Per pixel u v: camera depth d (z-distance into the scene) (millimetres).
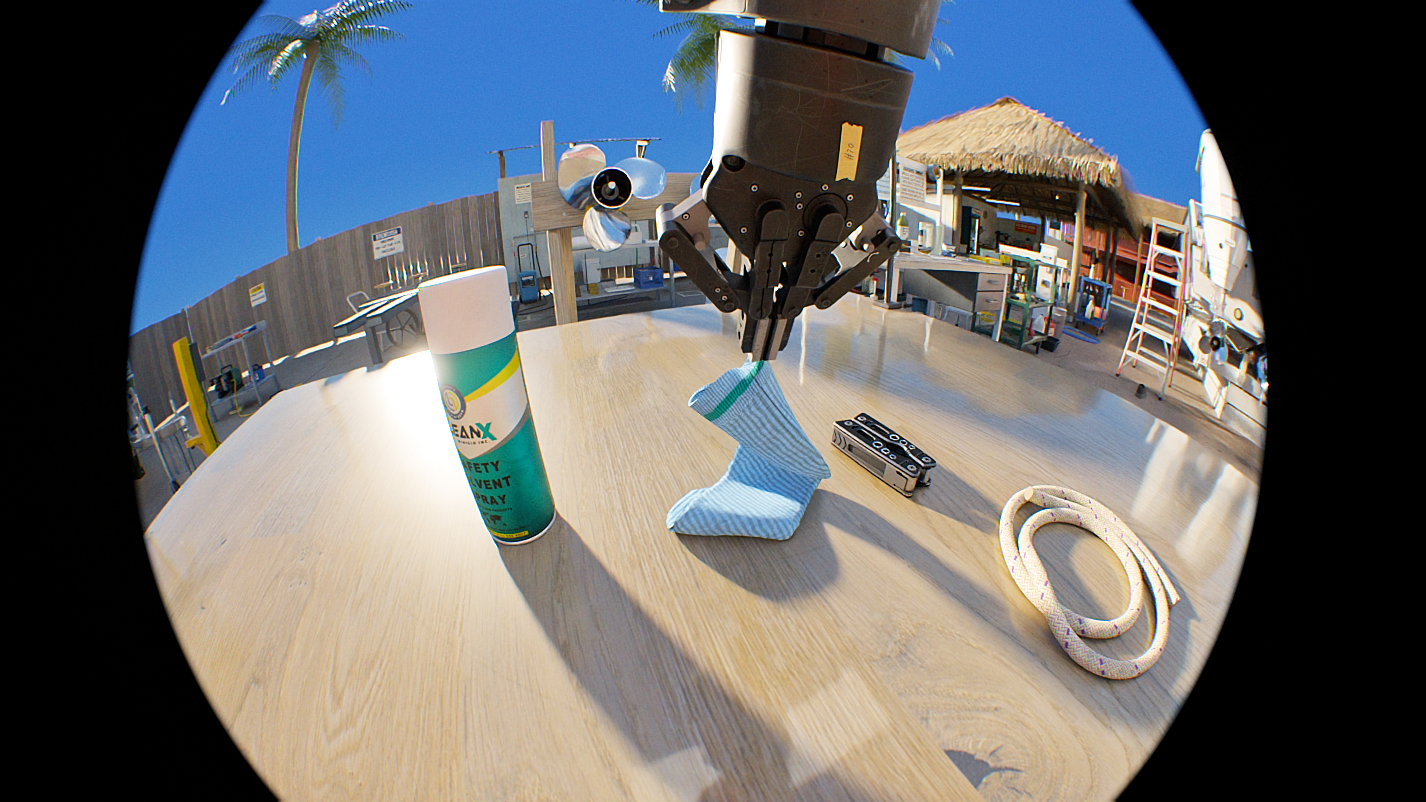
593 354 642
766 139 109
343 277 4348
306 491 271
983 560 207
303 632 132
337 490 283
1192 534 122
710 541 259
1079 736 69
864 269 179
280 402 512
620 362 599
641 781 113
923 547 231
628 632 192
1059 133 3503
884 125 98
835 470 326
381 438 388
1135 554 144
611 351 652
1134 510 189
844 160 107
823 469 254
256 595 135
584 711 145
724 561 241
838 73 83
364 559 211
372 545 227
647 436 393
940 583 199
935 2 61
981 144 4812
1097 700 80
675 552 250
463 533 257
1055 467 280
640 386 510
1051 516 214
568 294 1426
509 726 130
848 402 446
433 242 4936
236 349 3413
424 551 233
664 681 164
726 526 251
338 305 4448
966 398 439
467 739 117
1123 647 96
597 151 1011
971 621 167
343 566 199
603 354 639
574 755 122
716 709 148
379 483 304
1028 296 2207
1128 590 128
